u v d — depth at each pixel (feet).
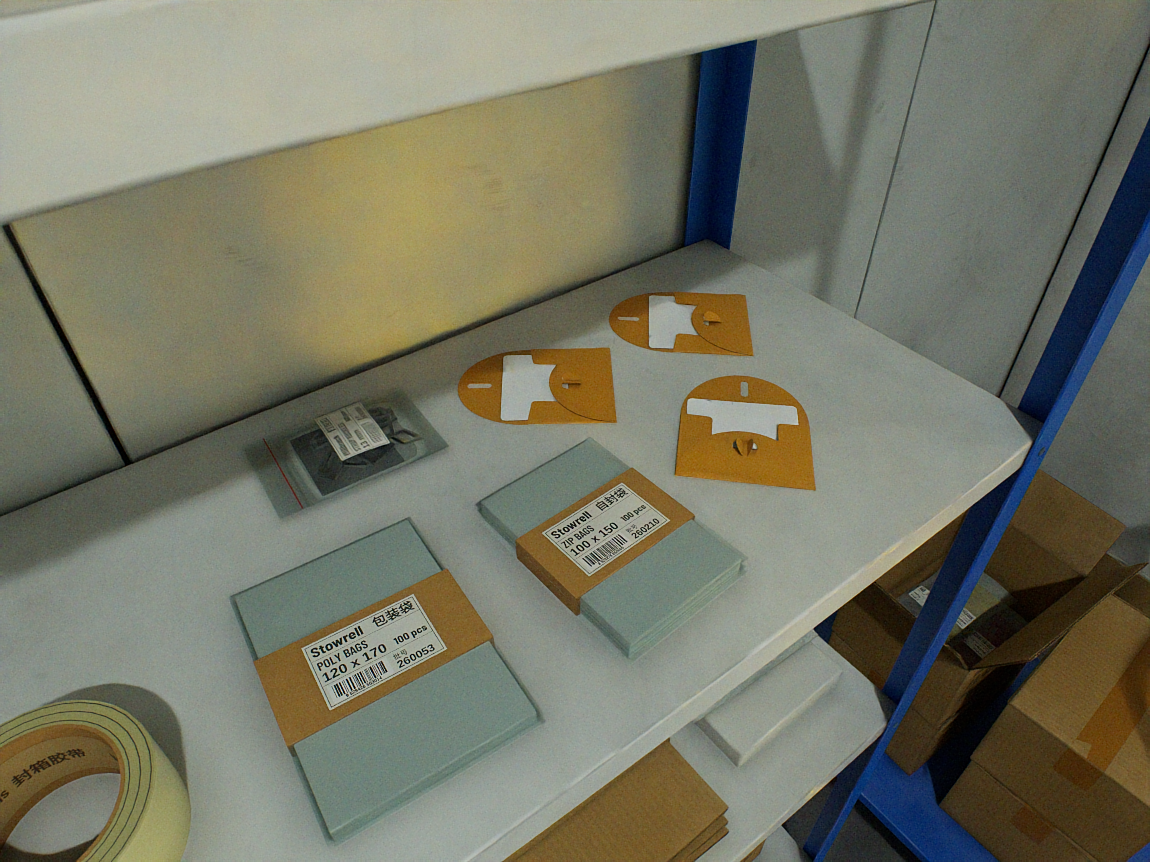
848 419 1.993
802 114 2.763
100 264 1.642
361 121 0.478
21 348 1.634
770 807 2.625
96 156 0.401
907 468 1.855
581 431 1.964
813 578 1.609
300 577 1.575
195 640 1.502
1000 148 3.802
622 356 2.207
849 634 4.187
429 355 2.217
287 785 1.287
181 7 0.388
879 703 2.913
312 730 1.319
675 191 2.586
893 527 1.713
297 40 0.431
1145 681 3.459
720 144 2.524
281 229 1.846
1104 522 3.842
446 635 1.463
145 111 0.404
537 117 2.109
